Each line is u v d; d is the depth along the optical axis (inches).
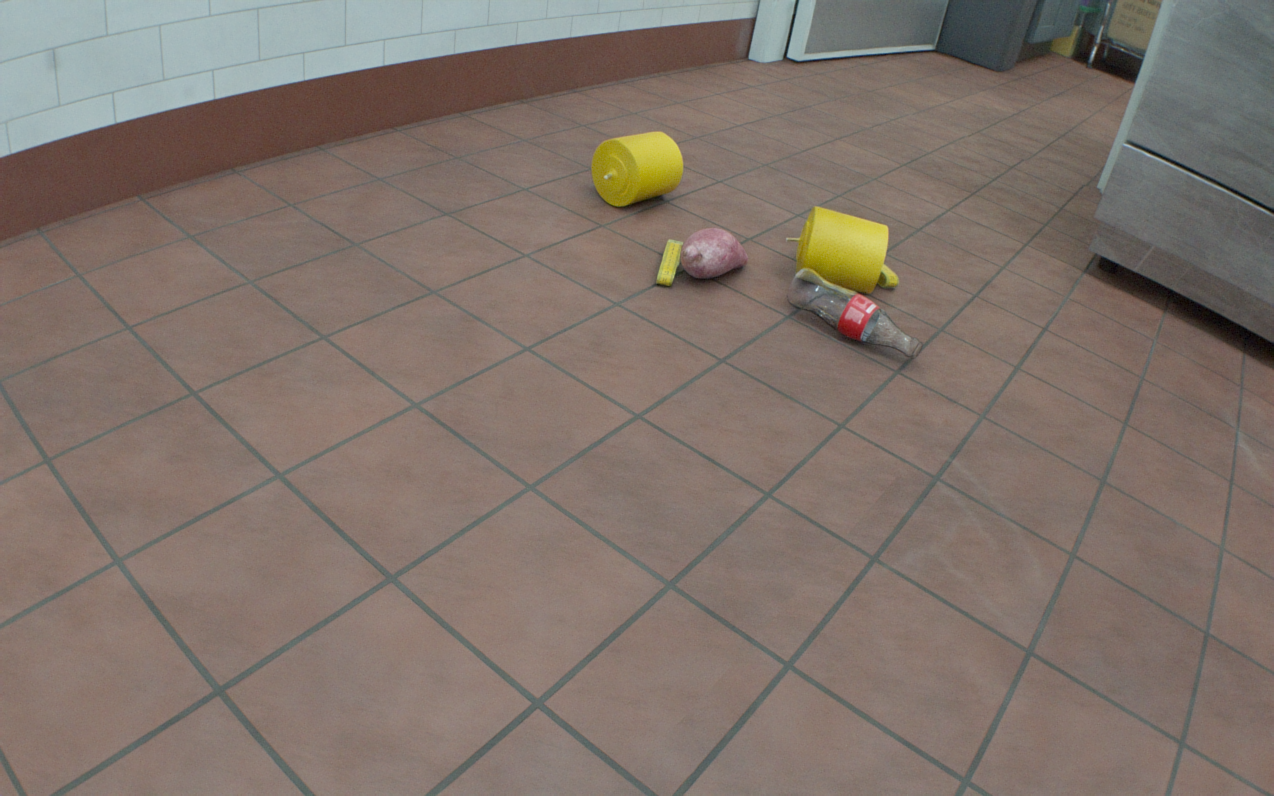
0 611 20.44
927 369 38.61
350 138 51.79
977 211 57.90
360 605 23.33
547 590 24.88
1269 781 21.27
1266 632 26.92
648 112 64.18
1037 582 27.93
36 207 37.35
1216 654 25.84
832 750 21.63
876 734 22.20
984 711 23.19
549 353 35.08
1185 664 25.36
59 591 21.54
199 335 32.55
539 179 50.08
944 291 45.89
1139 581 28.57
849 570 27.30
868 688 23.47
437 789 19.22
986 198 60.71
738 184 54.19
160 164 42.23
